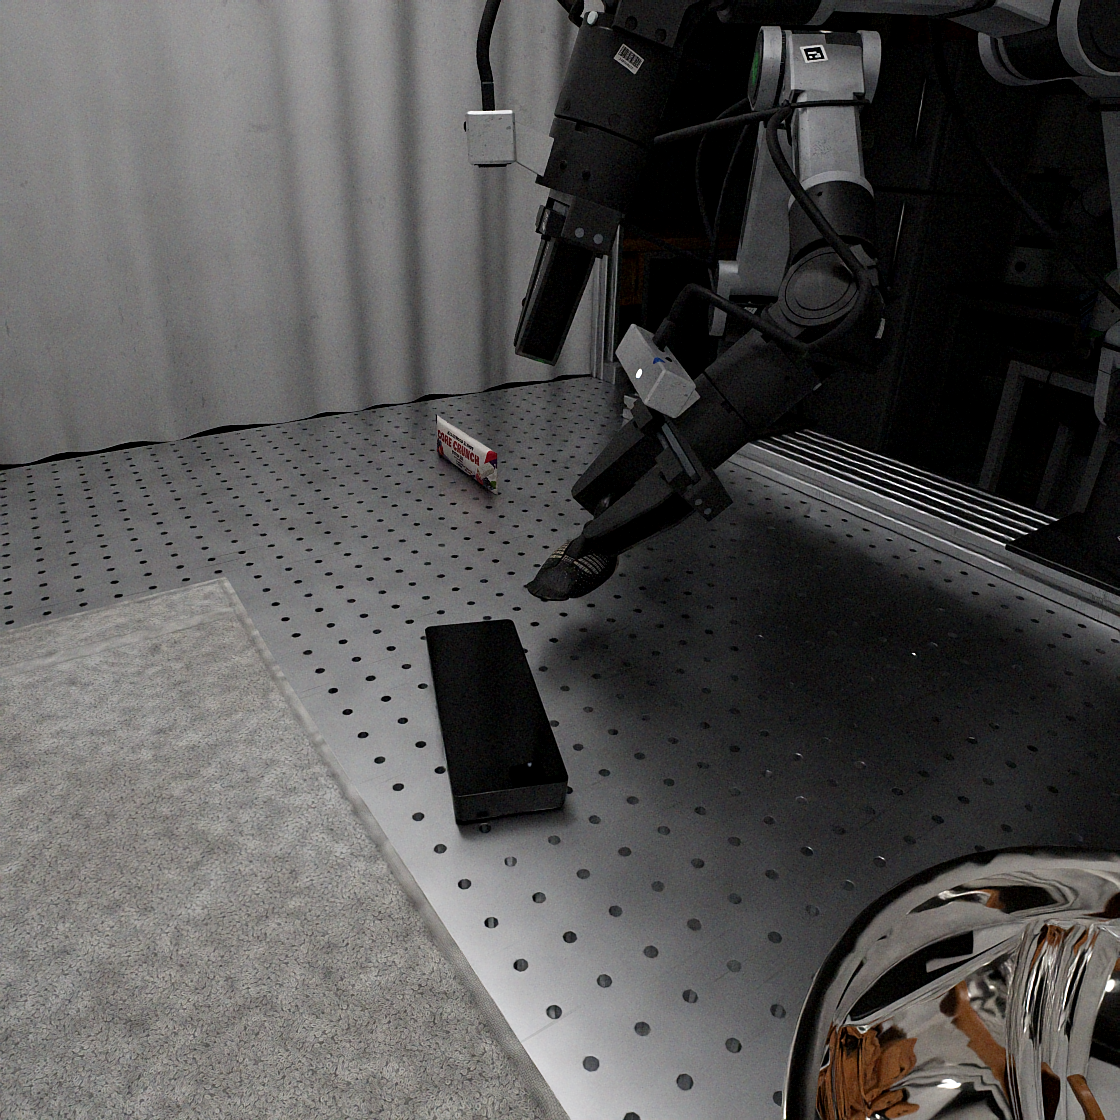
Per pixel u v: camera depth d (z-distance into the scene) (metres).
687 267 2.958
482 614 0.578
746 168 3.409
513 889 0.359
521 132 0.419
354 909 0.342
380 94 0.894
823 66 0.559
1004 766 0.439
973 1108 0.205
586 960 0.327
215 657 0.512
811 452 0.831
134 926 0.328
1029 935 0.215
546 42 0.983
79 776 0.409
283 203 0.883
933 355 2.938
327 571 0.631
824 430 3.135
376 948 0.325
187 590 0.590
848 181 0.509
